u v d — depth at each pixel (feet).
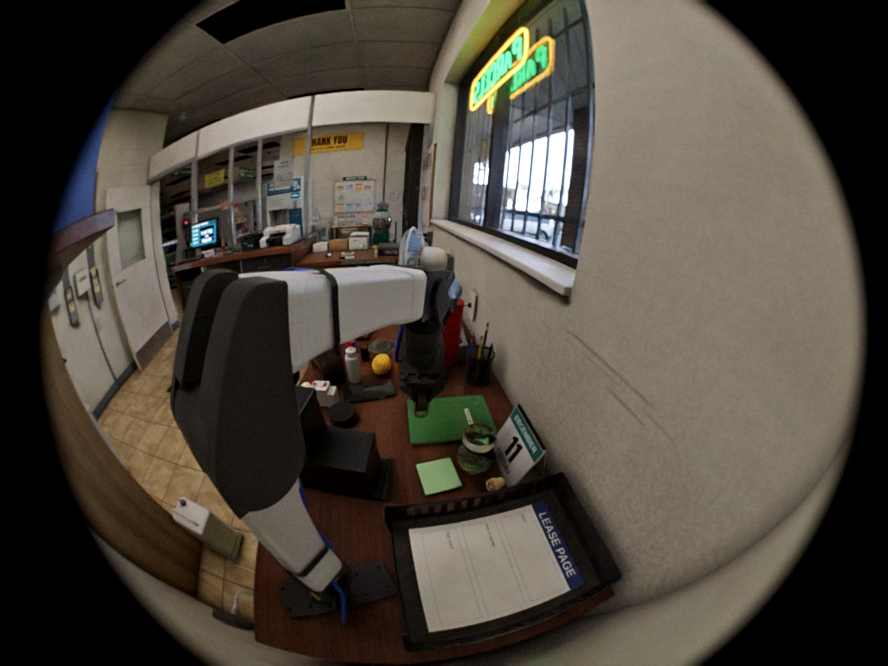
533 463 1.368
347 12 2.363
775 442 0.265
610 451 1.096
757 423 0.363
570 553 1.029
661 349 0.840
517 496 1.397
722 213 0.475
